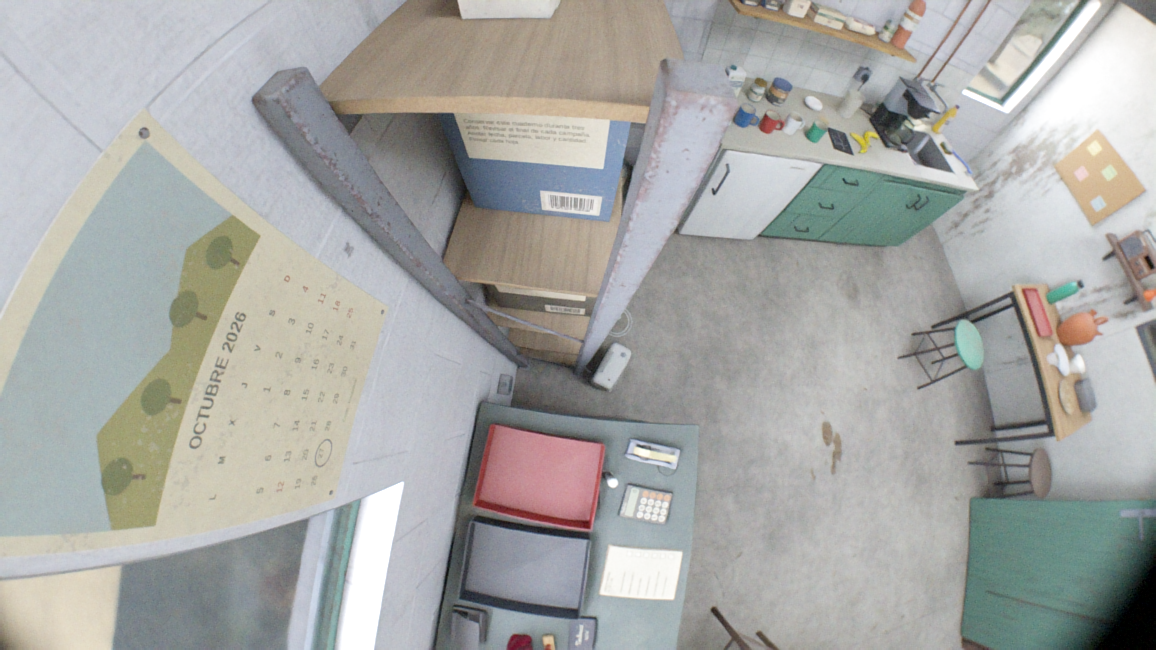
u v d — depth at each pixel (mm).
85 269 82
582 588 546
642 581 560
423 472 536
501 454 810
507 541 657
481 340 931
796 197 1507
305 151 232
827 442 1197
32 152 53
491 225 625
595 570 597
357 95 235
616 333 1705
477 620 502
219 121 173
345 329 331
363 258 374
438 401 622
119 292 101
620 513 682
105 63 85
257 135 210
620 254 303
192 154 155
